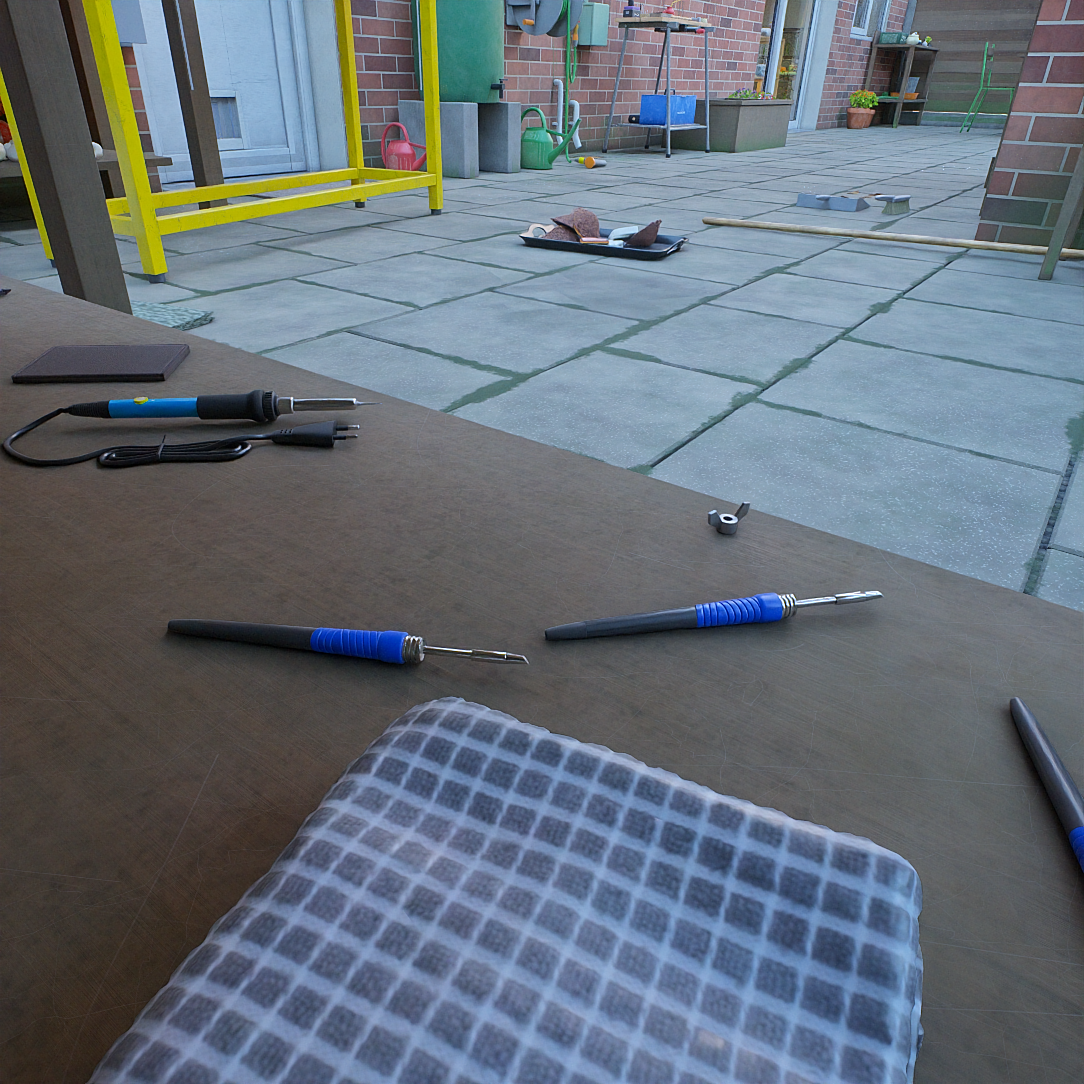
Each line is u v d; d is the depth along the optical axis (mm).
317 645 390
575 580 458
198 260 2105
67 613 421
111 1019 242
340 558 474
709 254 2314
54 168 1121
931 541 875
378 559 474
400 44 3940
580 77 5159
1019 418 1208
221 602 432
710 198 3430
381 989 183
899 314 1746
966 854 299
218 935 200
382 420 665
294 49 3722
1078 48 2182
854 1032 185
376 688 374
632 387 1299
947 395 1292
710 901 206
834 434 1138
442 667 388
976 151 6280
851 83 9185
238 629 397
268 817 308
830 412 1216
